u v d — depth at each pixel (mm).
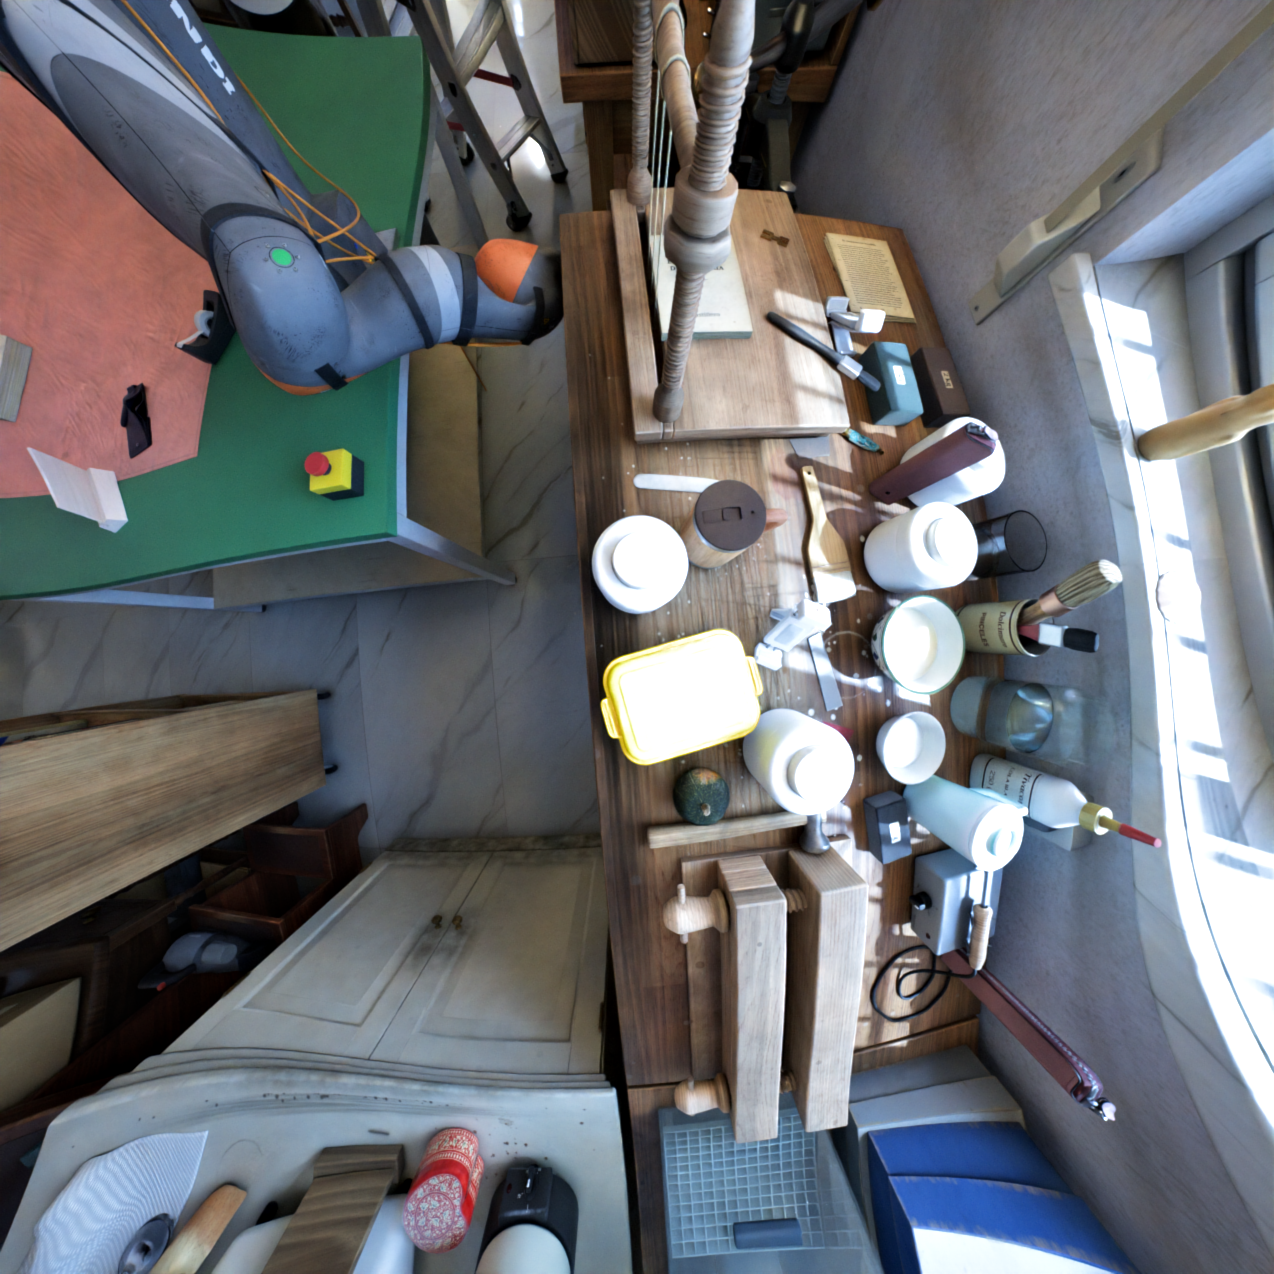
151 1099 420
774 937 339
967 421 365
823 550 445
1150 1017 283
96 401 578
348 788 1305
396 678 1322
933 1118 358
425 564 1104
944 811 364
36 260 590
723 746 444
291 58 612
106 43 229
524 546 1342
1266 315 251
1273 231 254
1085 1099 264
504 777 1308
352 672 1323
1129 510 270
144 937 738
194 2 1465
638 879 438
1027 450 391
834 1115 328
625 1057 426
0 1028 596
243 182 255
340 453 515
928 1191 317
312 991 597
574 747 1313
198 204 235
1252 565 254
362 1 812
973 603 451
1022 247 305
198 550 564
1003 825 309
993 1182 324
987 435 287
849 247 467
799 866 393
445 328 458
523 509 1347
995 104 336
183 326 584
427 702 1319
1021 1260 302
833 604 451
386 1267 363
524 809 1304
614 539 359
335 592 1101
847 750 351
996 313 384
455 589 1335
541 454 1356
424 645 1327
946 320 470
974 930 352
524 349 1374
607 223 474
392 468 586
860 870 437
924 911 401
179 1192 414
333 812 1301
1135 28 268
